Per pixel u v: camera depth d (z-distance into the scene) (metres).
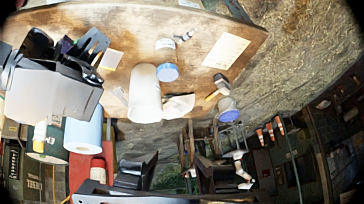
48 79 0.131
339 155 3.168
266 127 4.319
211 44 0.503
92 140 0.591
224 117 2.612
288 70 2.132
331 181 2.652
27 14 0.265
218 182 0.134
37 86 0.125
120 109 0.767
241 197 0.113
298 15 1.290
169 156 5.472
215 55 0.546
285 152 4.610
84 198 0.094
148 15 0.387
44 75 0.126
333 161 2.968
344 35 1.456
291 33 1.512
